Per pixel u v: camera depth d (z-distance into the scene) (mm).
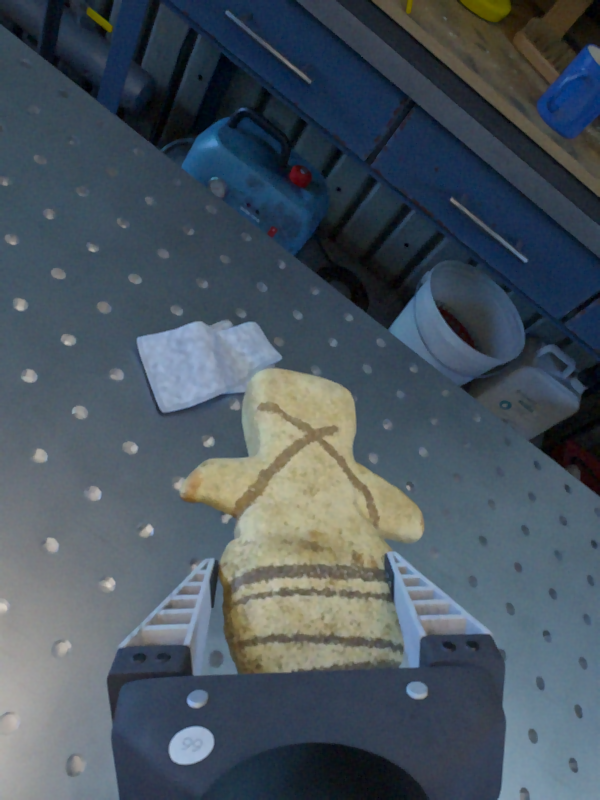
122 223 638
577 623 662
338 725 157
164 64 1613
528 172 862
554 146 877
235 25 866
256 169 1410
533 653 614
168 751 152
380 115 911
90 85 1758
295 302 694
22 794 372
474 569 630
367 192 1639
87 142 660
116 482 493
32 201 588
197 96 1637
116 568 461
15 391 490
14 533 440
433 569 604
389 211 1638
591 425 1749
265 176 1414
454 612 216
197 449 543
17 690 396
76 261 578
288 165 1478
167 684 173
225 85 1579
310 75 913
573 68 845
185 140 1510
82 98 689
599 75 822
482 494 689
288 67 874
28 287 541
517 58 967
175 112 1694
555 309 1006
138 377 550
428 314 1414
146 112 1729
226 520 537
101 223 615
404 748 150
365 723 158
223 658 468
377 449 646
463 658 187
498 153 861
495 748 162
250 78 1548
